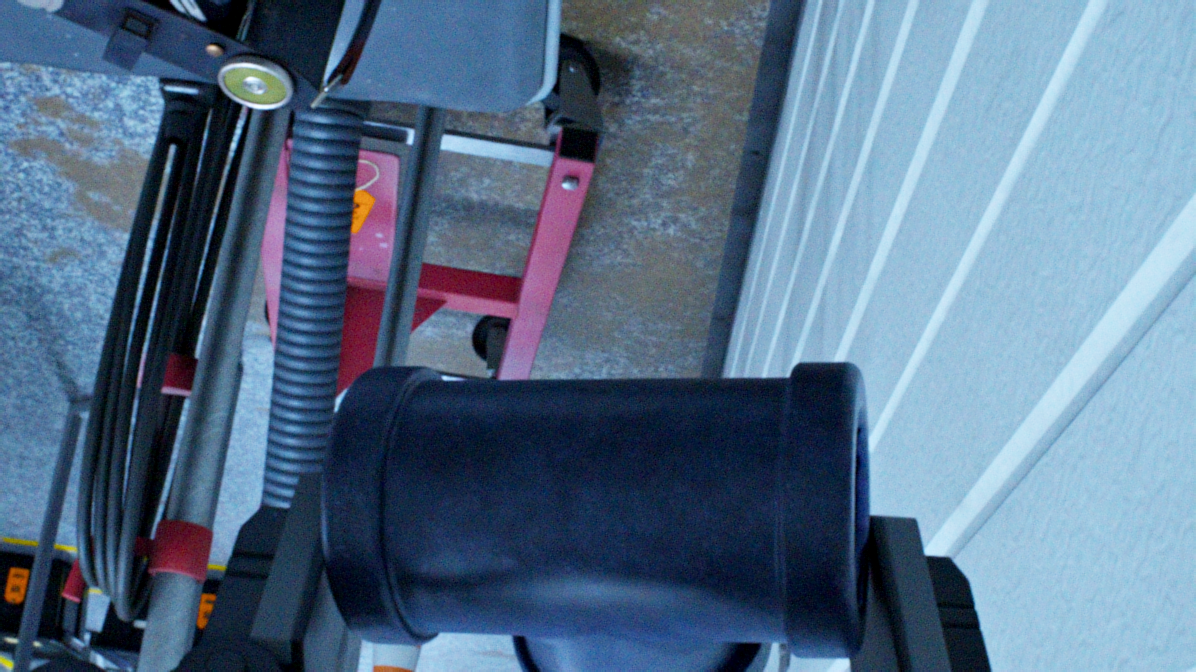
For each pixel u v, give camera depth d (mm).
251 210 914
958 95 615
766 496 184
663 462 188
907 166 733
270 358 2507
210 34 518
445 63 651
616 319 2214
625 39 1556
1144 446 343
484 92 673
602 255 2025
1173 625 310
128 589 813
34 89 1763
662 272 2054
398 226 1065
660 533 187
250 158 927
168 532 835
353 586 196
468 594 196
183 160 882
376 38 638
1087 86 420
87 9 513
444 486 194
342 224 1186
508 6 611
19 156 1926
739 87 1616
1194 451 310
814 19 1311
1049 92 467
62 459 2789
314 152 1162
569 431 193
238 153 998
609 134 1736
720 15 1499
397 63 655
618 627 196
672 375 2390
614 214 1915
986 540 492
